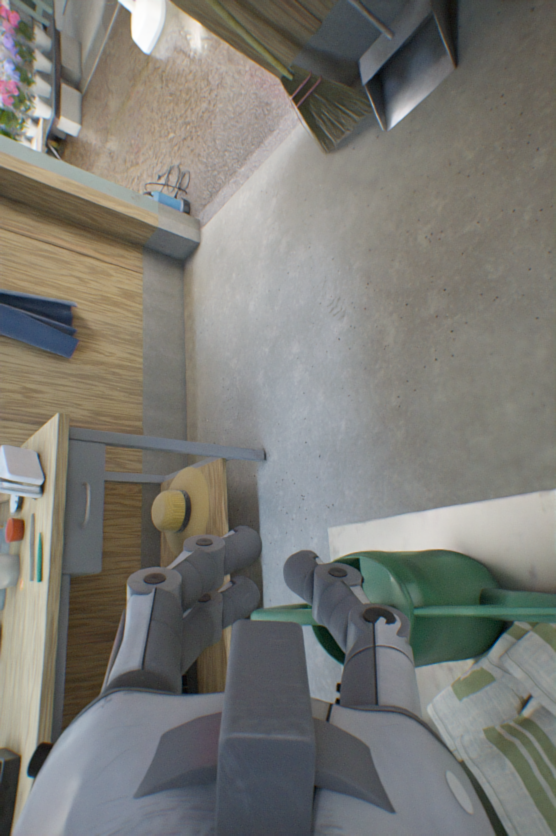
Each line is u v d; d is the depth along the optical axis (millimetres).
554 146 1401
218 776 81
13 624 1776
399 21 1771
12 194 2525
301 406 2072
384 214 1849
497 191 1511
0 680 1803
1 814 1454
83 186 2587
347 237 1986
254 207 2538
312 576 214
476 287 1523
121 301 2769
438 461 1547
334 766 94
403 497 1630
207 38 3187
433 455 1563
